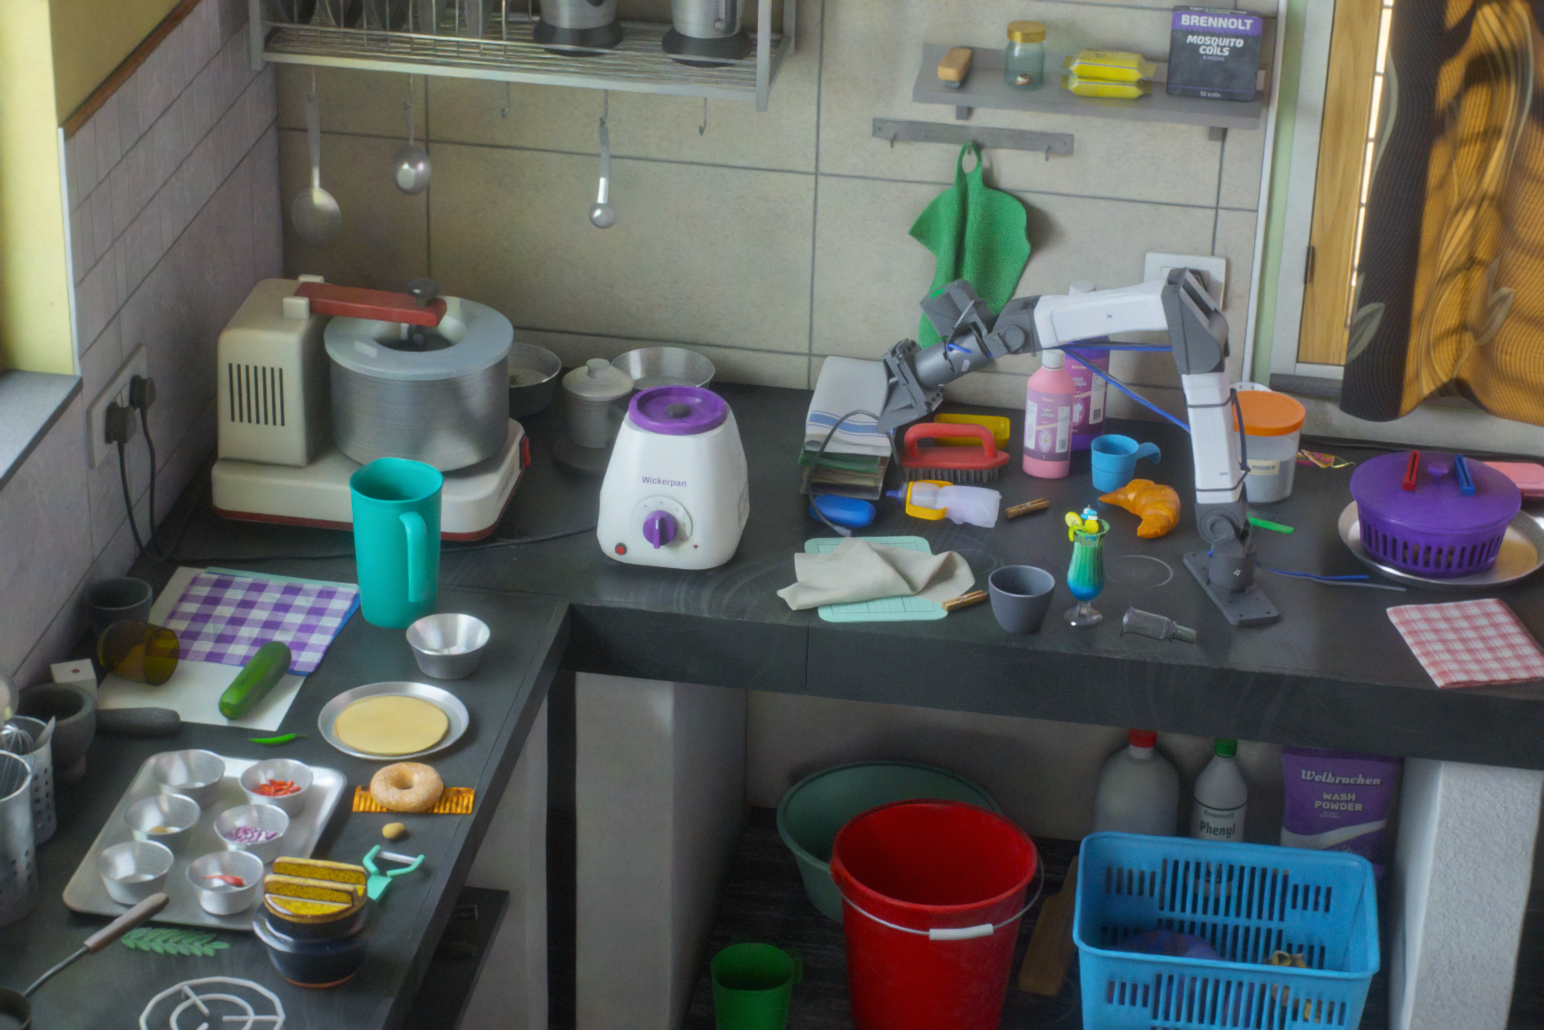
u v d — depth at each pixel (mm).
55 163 4369
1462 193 5011
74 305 4456
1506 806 4699
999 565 4875
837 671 4725
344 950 3872
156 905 3920
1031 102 4980
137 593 4618
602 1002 5067
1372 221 4974
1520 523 5017
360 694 4485
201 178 4940
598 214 4976
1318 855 5218
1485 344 5098
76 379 4485
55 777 4266
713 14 4934
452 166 5291
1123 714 4689
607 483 4815
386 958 3970
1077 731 5578
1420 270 4992
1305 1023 4995
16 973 3921
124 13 4560
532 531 4921
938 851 5246
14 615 4336
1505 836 4720
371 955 3975
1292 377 5231
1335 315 5192
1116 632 4712
